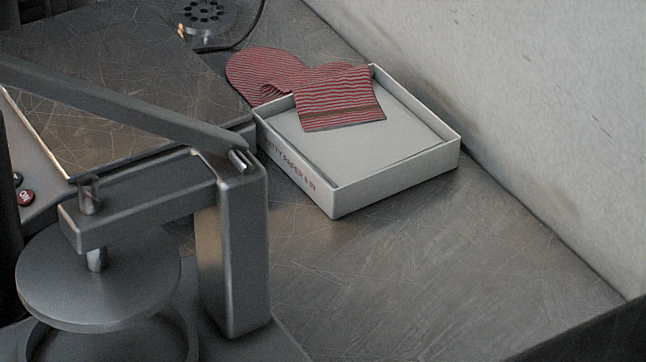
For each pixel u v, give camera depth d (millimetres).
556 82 1215
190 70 1385
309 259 1260
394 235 1284
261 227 1083
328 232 1287
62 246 1070
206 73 1381
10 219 1133
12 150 1316
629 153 1158
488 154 1350
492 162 1349
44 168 1288
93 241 1014
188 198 1040
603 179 1201
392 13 1422
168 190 1034
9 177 1117
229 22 1534
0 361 1124
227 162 1059
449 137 1352
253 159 1062
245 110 1336
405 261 1258
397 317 1205
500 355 1172
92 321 1010
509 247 1273
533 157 1284
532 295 1226
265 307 1137
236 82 1458
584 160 1216
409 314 1208
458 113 1374
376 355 1172
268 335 1146
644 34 1092
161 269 1051
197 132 1021
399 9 1408
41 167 1290
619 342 684
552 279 1241
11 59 913
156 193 1032
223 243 1075
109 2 1577
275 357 1128
